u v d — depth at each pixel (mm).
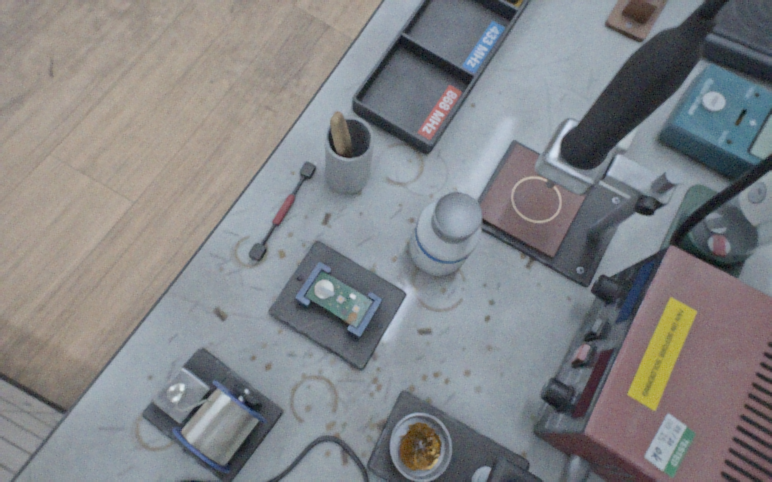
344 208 560
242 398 451
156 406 481
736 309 439
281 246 542
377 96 600
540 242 553
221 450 426
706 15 321
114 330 1341
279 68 1606
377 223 558
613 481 473
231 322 515
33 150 1467
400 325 527
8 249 1384
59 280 1369
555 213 565
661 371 418
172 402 469
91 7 1613
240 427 433
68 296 1359
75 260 1387
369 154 503
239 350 508
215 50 1606
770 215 475
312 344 514
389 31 632
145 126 1514
